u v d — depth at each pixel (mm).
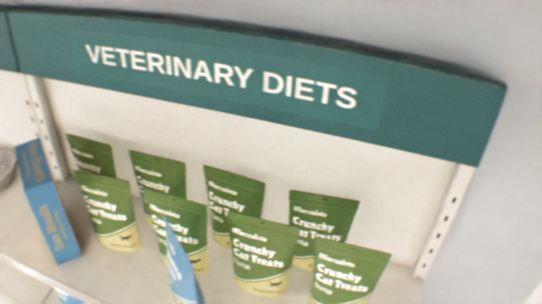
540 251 844
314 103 719
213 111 852
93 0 818
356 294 783
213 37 702
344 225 855
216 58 724
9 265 1220
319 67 677
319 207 844
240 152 894
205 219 822
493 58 647
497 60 646
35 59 858
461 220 865
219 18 766
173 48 737
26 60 869
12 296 1131
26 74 895
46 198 793
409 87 648
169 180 920
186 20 787
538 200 771
